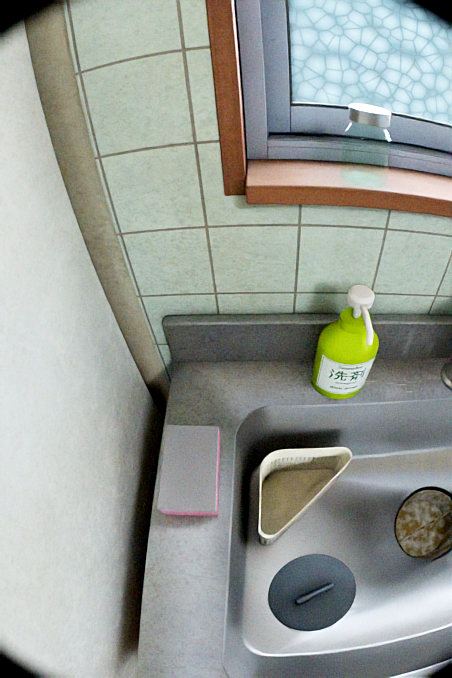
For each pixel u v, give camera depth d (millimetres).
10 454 212
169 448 408
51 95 241
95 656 248
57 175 268
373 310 451
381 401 460
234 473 417
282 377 500
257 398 481
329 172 320
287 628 400
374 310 451
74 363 325
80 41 196
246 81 276
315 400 471
